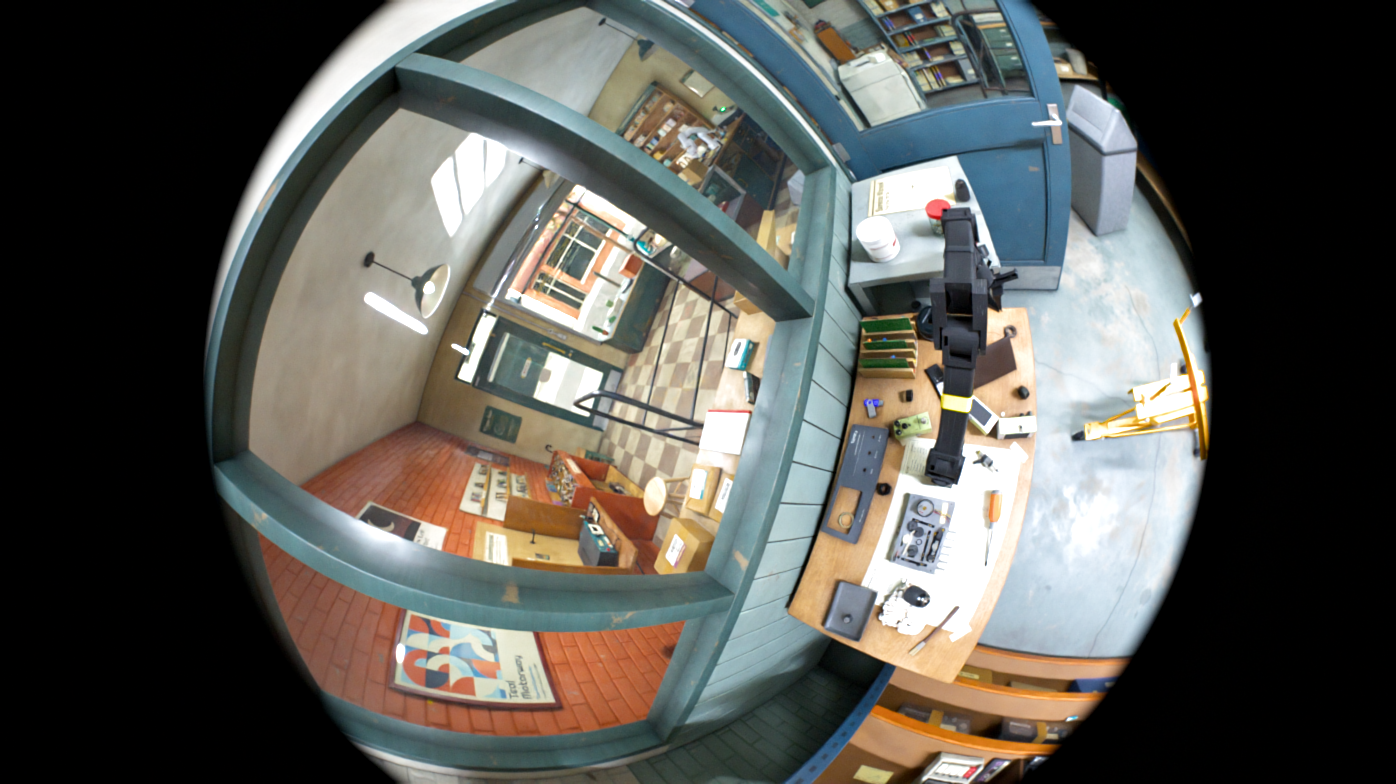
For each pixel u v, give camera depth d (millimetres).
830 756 190
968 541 371
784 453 560
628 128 3395
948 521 410
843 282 749
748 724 568
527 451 3587
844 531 607
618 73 2290
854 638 440
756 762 358
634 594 402
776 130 673
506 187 2372
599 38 1183
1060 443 565
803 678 884
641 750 324
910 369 573
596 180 363
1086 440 443
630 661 851
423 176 826
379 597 113
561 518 1823
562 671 639
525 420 3574
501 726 250
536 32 566
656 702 476
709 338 2944
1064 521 434
